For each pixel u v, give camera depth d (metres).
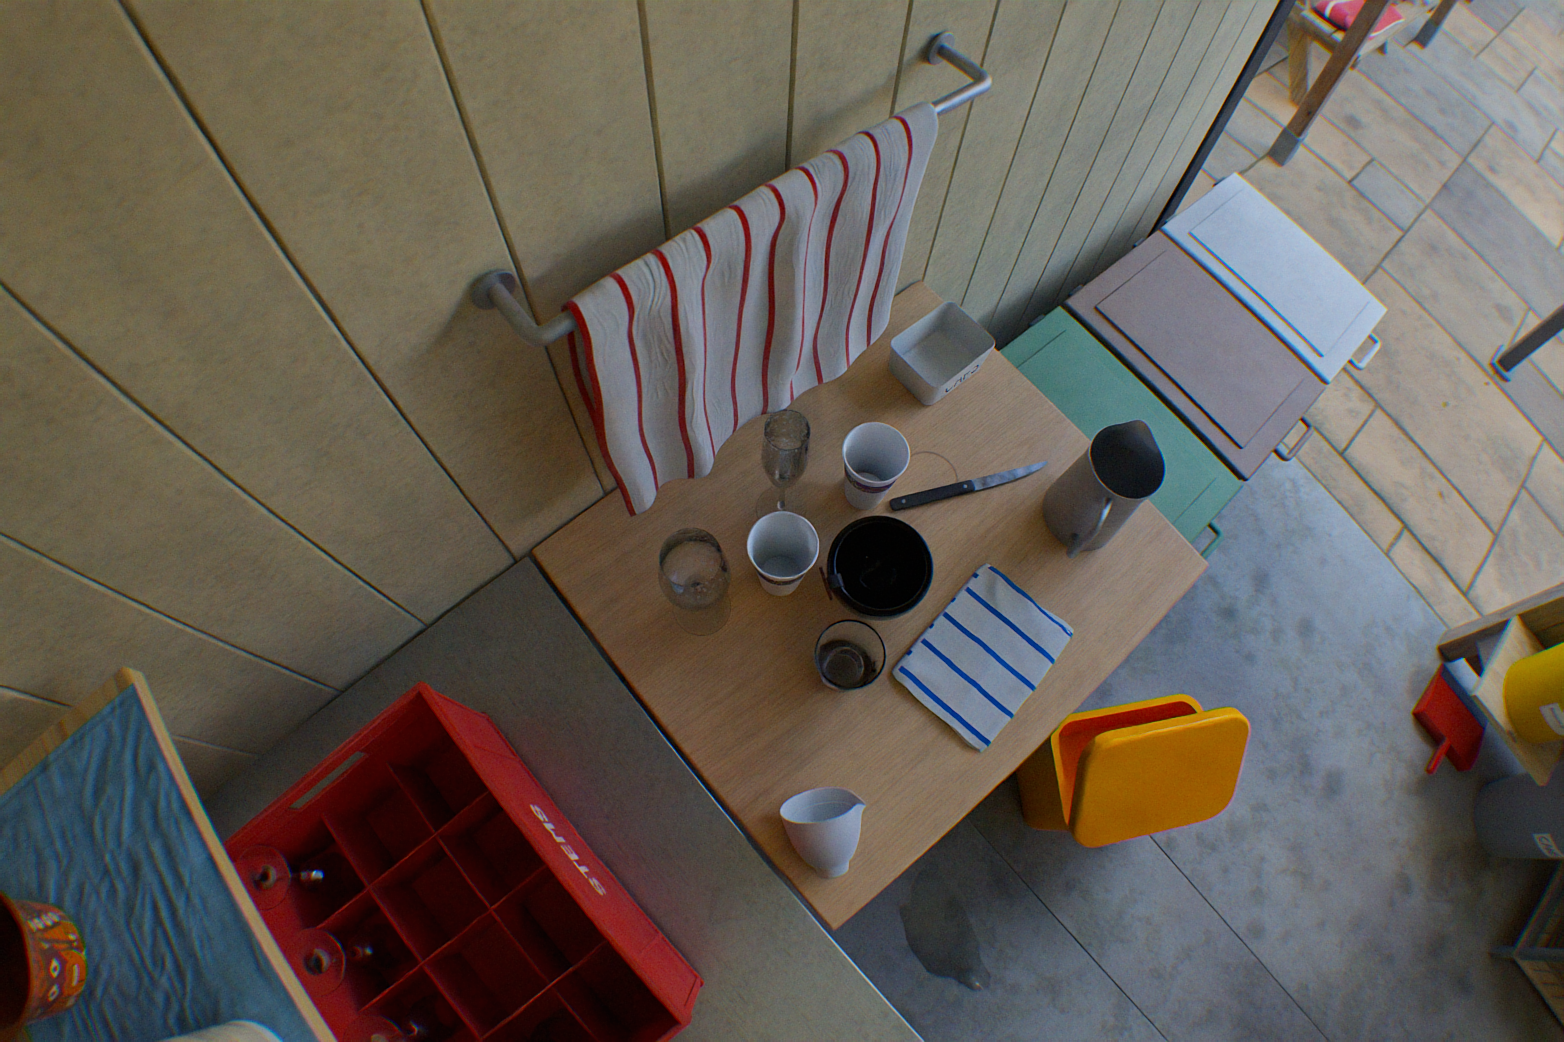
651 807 0.912
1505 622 1.667
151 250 0.392
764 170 0.760
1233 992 1.586
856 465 1.057
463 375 0.695
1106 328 1.537
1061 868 1.711
